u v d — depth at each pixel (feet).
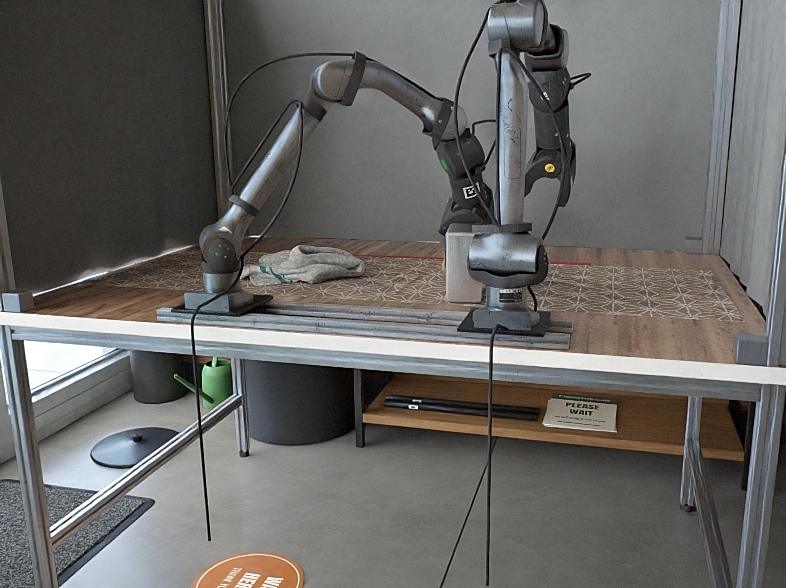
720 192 5.995
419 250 6.497
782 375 3.411
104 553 6.170
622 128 6.222
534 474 7.421
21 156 4.883
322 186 7.115
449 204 5.151
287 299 4.821
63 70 5.222
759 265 4.543
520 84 3.662
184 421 8.847
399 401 8.098
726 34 5.728
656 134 6.164
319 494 7.091
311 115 4.284
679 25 5.937
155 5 6.204
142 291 5.105
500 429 7.581
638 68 6.083
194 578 5.818
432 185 6.819
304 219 7.234
